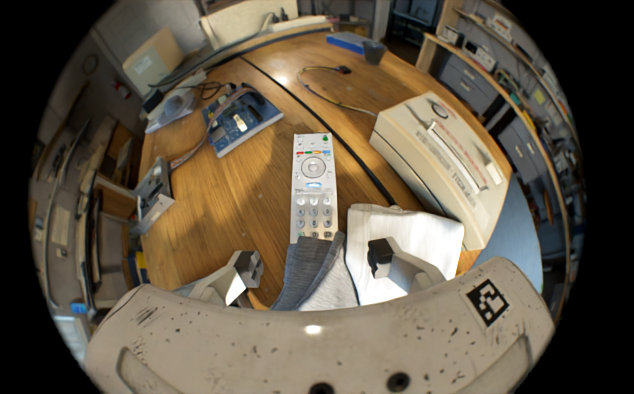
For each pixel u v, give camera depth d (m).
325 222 0.163
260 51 0.383
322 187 0.177
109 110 0.626
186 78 0.360
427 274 0.052
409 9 1.012
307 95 0.263
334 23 1.060
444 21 0.350
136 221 1.118
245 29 0.377
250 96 0.262
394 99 0.247
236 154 0.234
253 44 0.392
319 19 0.387
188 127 0.281
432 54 0.739
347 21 1.095
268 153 0.228
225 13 0.261
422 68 0.901
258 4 0.282
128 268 0.816
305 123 0.239
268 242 0.189
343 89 0.263
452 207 0.129
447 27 0.385
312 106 0.252
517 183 0.160
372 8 0.904
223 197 0.213
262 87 0.289
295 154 0.194
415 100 0.160
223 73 0.354
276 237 0.190
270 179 0.214
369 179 0.201
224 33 0.348
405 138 0.145
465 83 0.572
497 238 0.144
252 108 0.244
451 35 0.424
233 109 0.249
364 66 0.294
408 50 1.750
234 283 0.078
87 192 0.428
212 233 0.199
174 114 0.273
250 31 0.397
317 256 0.146
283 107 0.258
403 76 0.277
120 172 0.953
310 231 0.164
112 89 0.490
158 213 0.211
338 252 0.137
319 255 0.146
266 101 0.250
